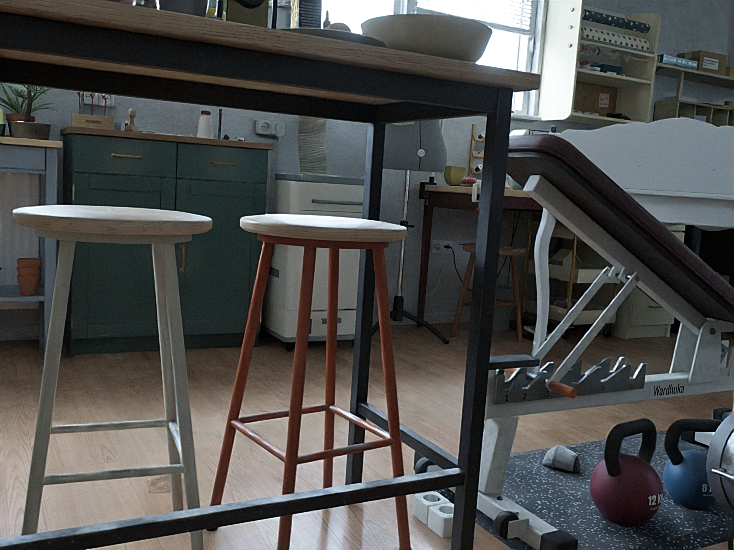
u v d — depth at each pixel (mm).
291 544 1444
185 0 1017
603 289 3952
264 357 2935
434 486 1259
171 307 1182
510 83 1172
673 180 2730
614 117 4047
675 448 1711
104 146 2678
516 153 1529
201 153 2850
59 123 2920
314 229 1221
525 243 4147
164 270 1180
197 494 1210
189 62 964
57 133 2921
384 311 1368
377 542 1475
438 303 3922
